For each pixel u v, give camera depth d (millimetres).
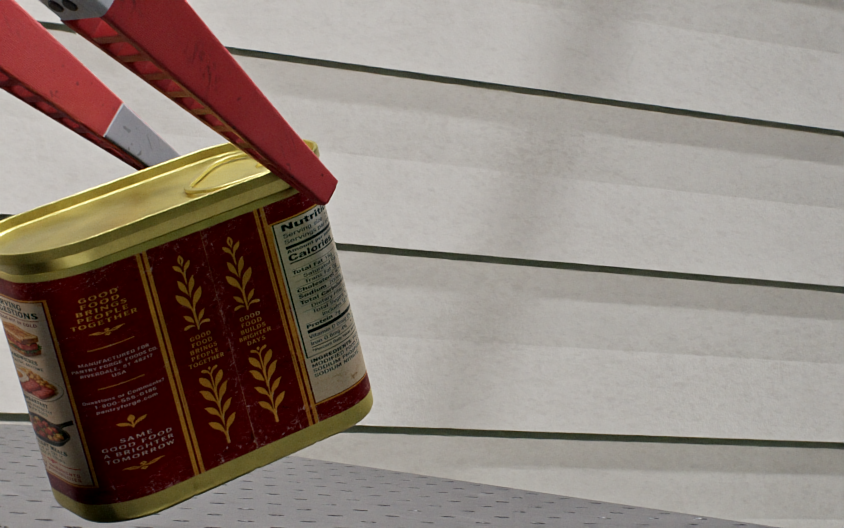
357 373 621
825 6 2018
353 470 1097
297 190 595
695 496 1928
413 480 1037
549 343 1846
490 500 919
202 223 584
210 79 557
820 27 2015
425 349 1779
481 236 1805
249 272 594
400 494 926
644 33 1904
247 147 577
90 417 579
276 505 820
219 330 591
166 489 588
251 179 589
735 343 1955
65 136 1614
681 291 1923
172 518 731
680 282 1922
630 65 1892
